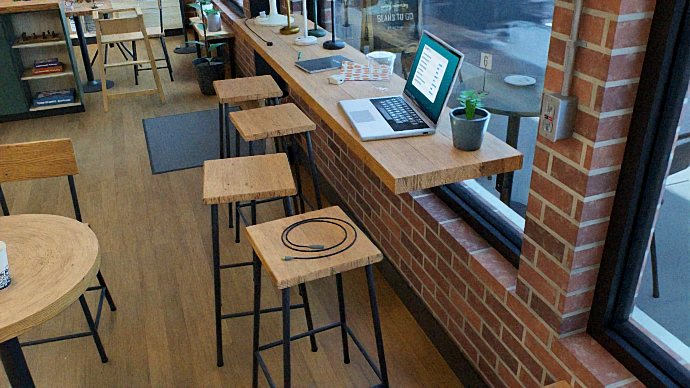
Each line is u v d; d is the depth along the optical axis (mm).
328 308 2608
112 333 2497
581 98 1349
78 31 5329
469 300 2047
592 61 1296
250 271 2871
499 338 1899
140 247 3086
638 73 1290
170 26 7264
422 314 2435
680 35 1213
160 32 5511
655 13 1227
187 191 3636
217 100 5150
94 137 4459
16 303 1495
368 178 2785
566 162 1438
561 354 1600
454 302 2161
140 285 2793
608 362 1525
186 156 4089
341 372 2267
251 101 5104
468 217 2132
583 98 1343
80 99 4871
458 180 1554
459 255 2056
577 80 1351
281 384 2220
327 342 2416
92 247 1718
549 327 1630
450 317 2216
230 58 5608
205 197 2018
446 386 2192
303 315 2570
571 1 1323
